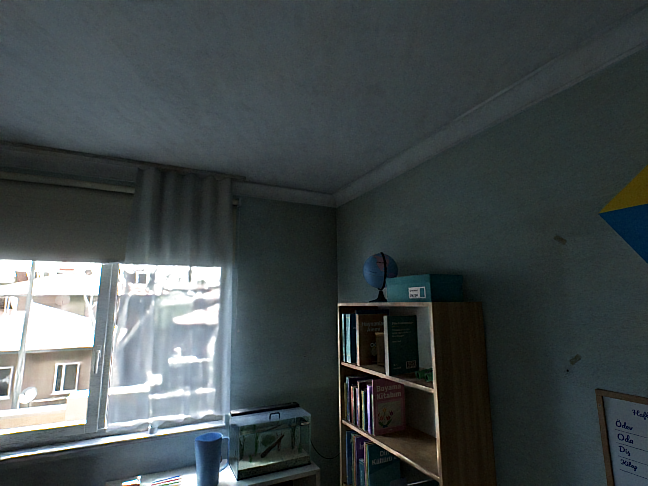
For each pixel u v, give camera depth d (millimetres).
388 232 2208
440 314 1418
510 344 1414
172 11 1034
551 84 1316
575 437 1178
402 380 1546
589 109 1207
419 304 1470
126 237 2149
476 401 1428
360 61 1257
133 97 1463
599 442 1114
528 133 1405
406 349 1700
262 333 2439
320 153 2031
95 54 1208
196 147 1939
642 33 1069
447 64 1276
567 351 1219
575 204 1228
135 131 1753
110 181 2175
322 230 2776
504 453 1404
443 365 1383
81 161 2074
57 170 2055
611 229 1125
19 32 1106
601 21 1081
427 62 1264
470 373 1438
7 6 1009
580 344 1184
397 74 1330
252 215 2543
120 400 1911
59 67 1273
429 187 1900
